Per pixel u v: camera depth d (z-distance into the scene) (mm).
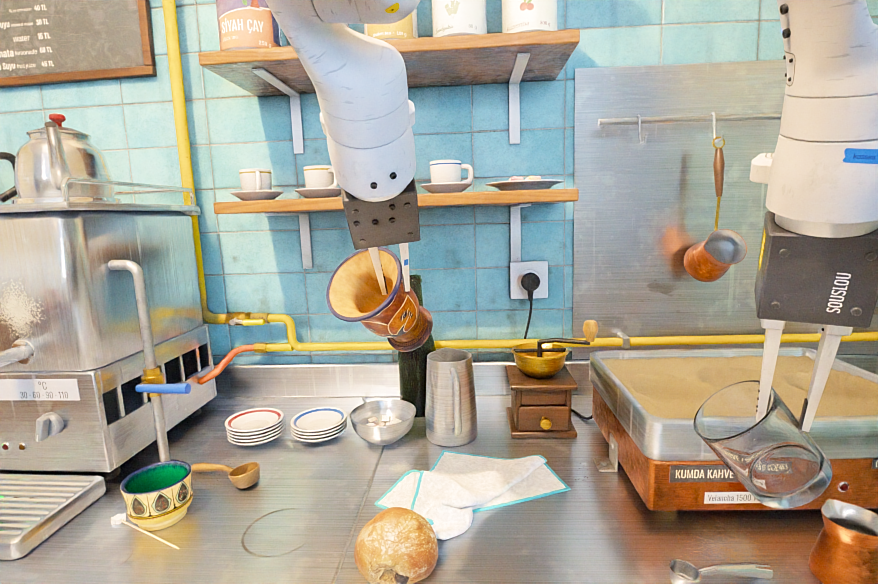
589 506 665
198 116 1043
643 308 1048
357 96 326
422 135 1021
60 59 1031
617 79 974
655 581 524
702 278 963
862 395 707
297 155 1044
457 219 1046
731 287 1028
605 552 573
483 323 1080
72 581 549
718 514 634
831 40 259
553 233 1038
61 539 625
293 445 877
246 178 867
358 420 908
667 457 595
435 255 1062
